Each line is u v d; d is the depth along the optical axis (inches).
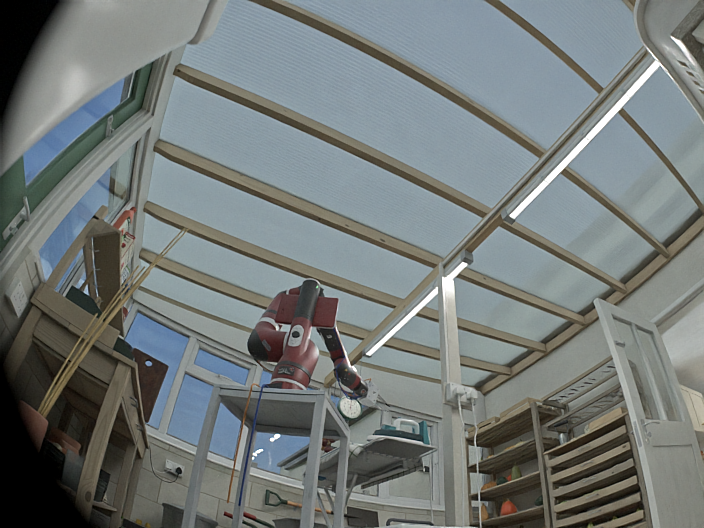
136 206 79.93
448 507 51.43
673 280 111.96
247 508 83.71
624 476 86.02
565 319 134.36
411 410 145.13
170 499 71.24
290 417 48.17
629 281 128.09
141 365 68.28
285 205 89.26
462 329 131.49
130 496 61.65
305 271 106.91
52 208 38.56
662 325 111.62
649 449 66.58
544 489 99.20
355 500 104.51
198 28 14.96
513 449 120.59
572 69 70.51
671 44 24.25
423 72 72.02
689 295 103.29
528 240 104.15
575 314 137.92
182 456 82.86
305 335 56.29
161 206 88.91
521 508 118.34
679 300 106.06
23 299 31.69
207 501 77.96
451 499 51.98
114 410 35.99
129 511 58.32
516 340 142.77
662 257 118.40
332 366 138.34
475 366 152.22
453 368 71.47
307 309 59.96
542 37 65.55
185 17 12.57
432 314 125.92
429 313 125.42
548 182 72.53
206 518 64.20
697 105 30.59
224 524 75.83
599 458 87.93
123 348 43.39
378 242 100.15
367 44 65.15
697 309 126.34
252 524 77.87
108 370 39.28
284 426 50.76
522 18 62.77
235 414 46.88
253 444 48.98
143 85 57.00
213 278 109.51
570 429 119.17
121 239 53.97
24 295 31.87
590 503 85.98
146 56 11.36
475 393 65.90
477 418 159.99
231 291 110.86
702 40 15.95
